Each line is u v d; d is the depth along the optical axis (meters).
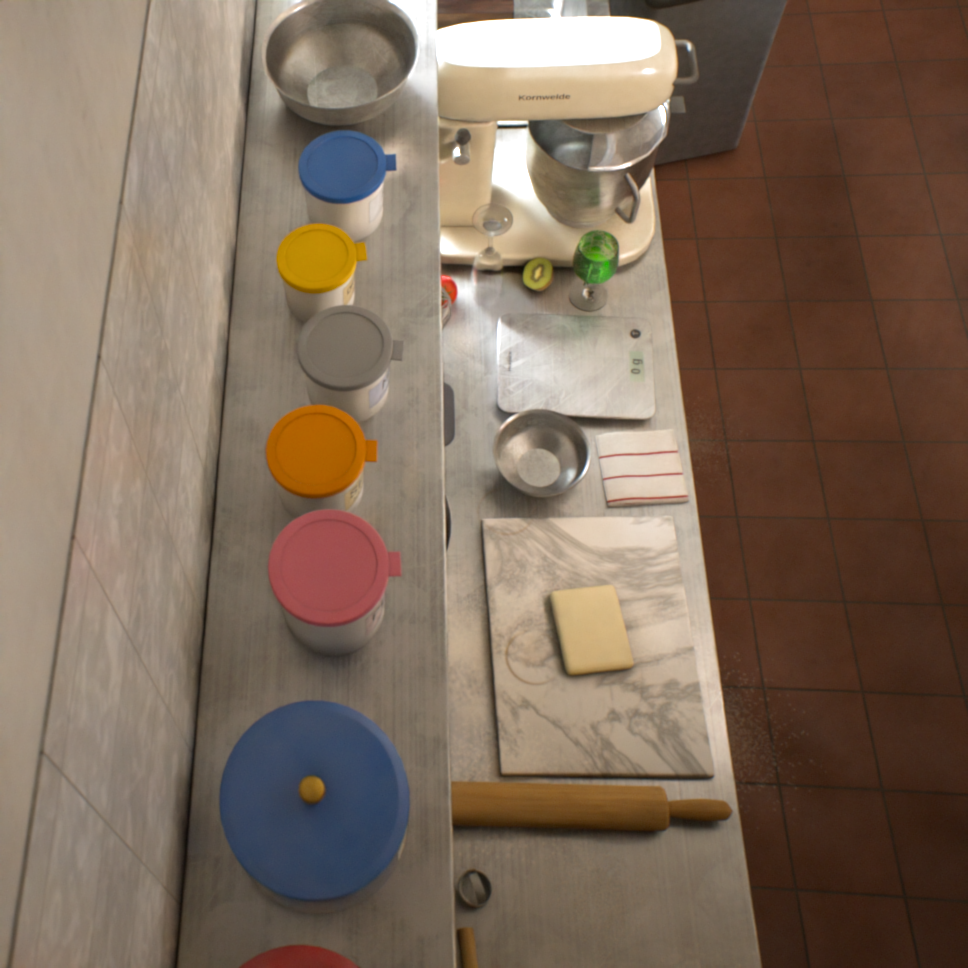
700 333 3.258
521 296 2.292
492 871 1.808
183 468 1.350
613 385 2.158
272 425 1.607
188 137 1.384
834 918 2.559
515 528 2.048
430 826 1.346
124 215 1.071
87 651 0.947
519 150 2.411
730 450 3.085
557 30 2.028
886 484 3.007
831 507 2.990
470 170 2.194
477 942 1.764
